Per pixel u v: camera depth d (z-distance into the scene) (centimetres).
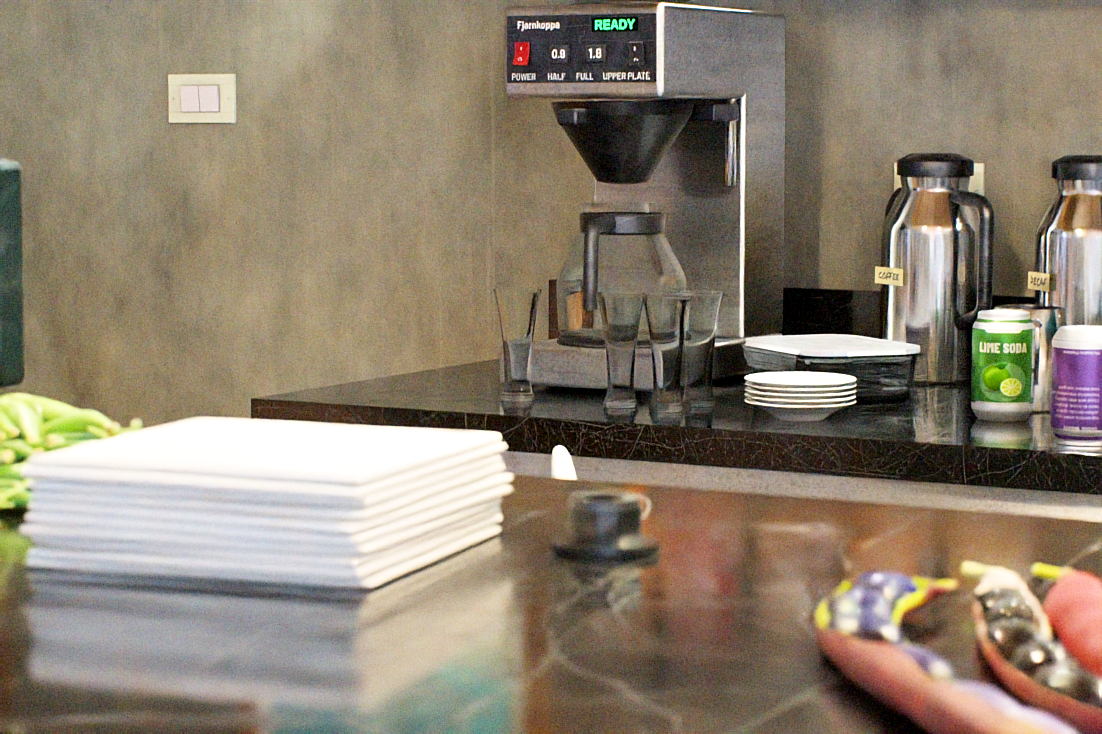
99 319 393.7
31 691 53.4
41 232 397.8
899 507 79.0
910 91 326.6
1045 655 52.2
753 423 269.8
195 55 380.7
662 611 62.2
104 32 388.6
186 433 72.8
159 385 389.1
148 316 389.0
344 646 58.0
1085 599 57.9
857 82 330.0
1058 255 298.2
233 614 61.8
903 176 311.0
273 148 375.2
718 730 50.1
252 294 379.2
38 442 80.4
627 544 70.1
